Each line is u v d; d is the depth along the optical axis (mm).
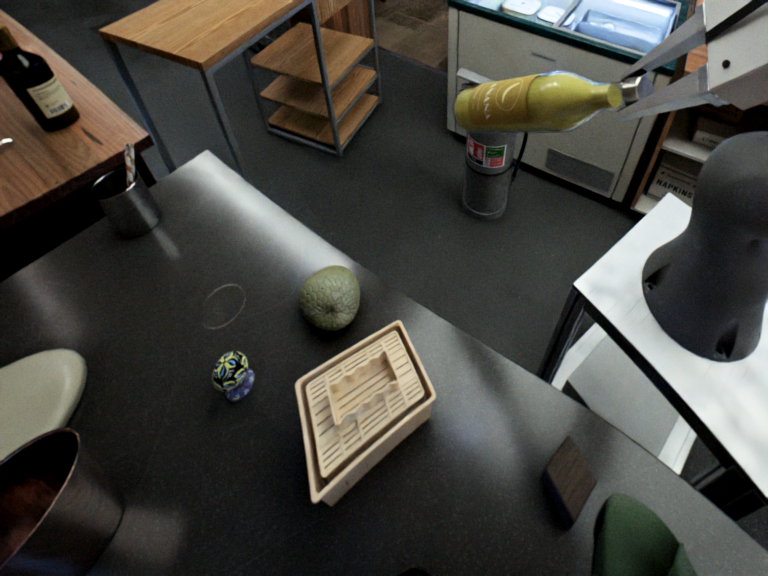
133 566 450
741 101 276
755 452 578
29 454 415
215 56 1187
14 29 1322
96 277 681
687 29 351
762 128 1689
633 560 453
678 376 649
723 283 628
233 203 839
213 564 448
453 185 1983
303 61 2012
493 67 1872
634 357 700
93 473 426
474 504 483
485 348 635
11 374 559
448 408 560
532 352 1333
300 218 1741
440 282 1545
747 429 597
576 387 1062
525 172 2081
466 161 1706
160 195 834
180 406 545
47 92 902
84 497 415
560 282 1569
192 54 1167
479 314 1443
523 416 557
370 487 490
